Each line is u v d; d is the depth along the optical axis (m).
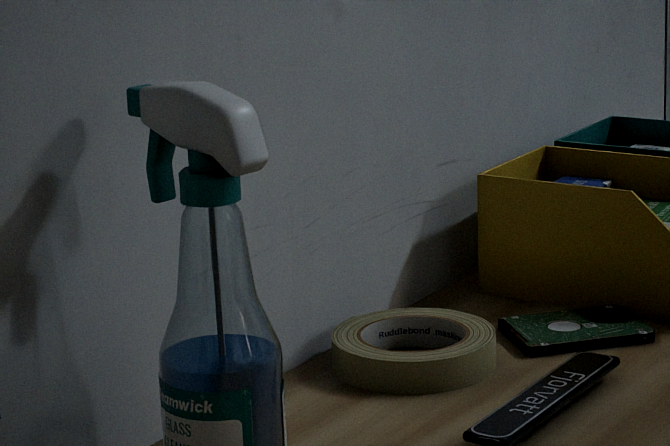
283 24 1.092
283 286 1.126
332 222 1.170
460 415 1.046
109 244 0.966
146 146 0.985
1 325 0.897
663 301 1.209
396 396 1.084
